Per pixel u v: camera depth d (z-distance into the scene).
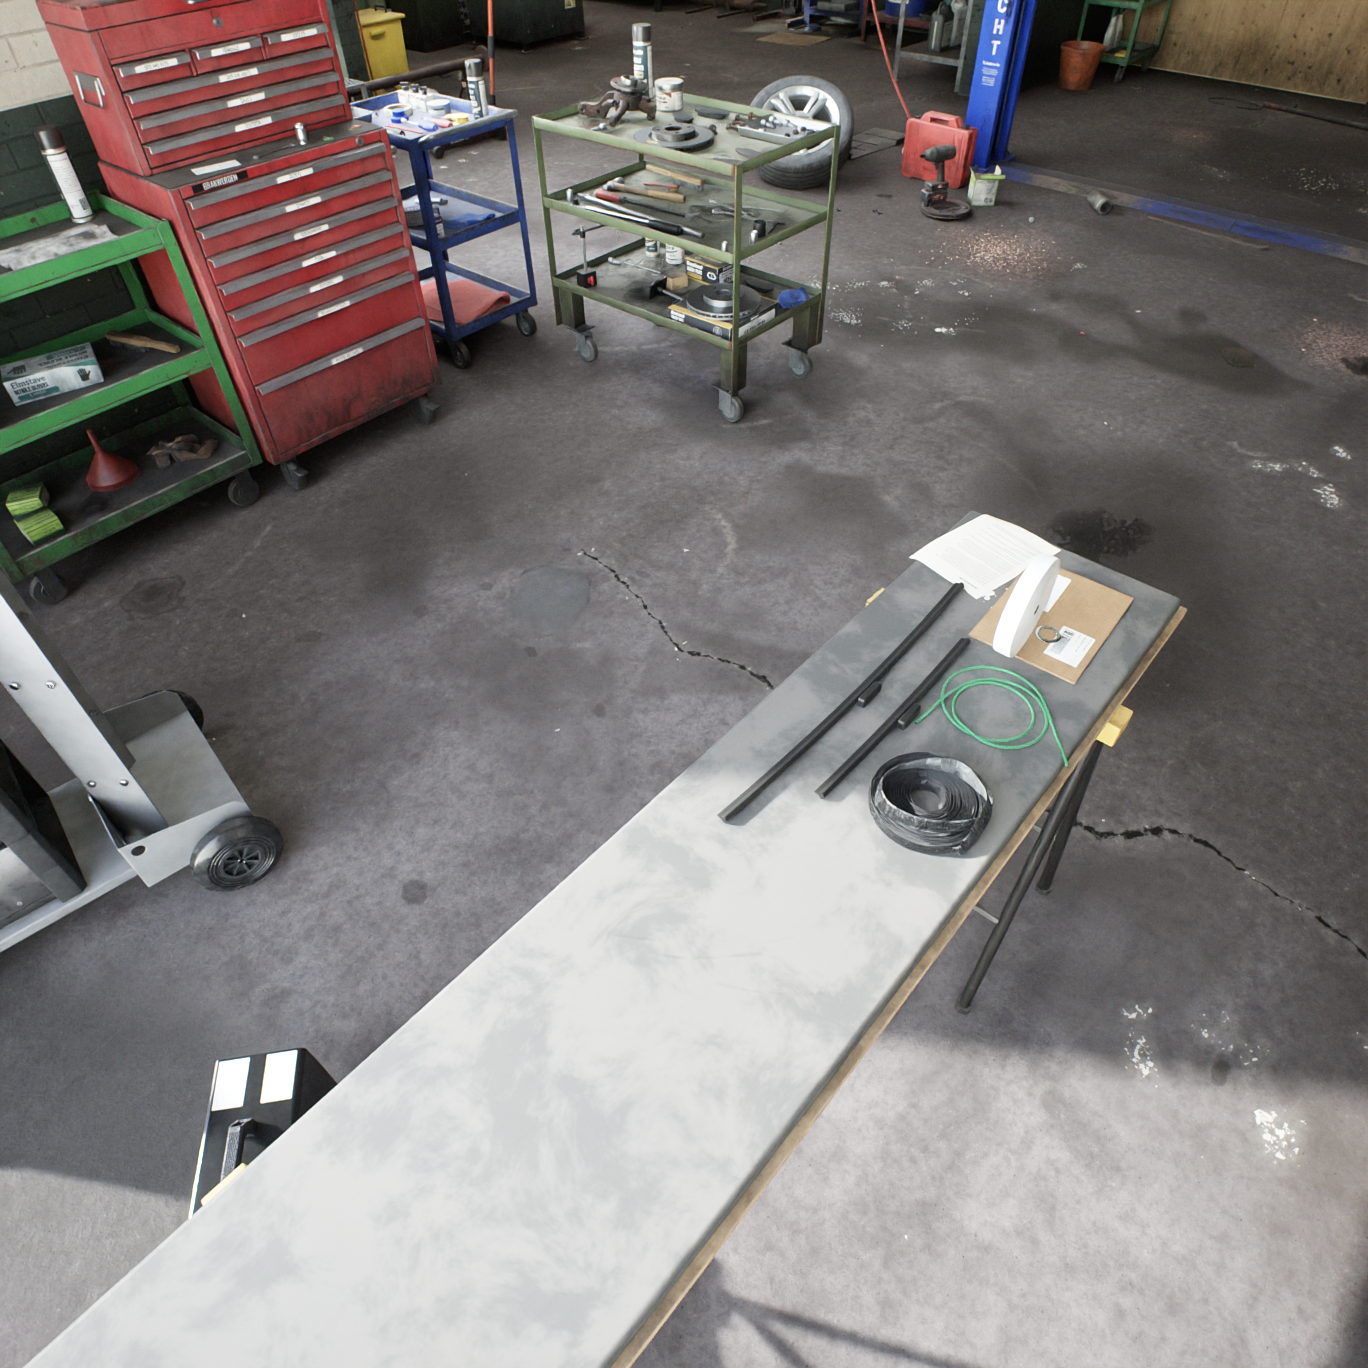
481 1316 0.780
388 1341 0.768
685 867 1.097
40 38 2.307
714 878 1.086
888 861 1.097
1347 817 2.016
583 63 7.287
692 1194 0.846
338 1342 0.767
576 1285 0.796
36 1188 1.530
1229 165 5.239
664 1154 0.871
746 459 3.085
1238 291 3.990
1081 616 1.390
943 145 4.554
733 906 1.059
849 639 1.371
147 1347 0.765
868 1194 1.509
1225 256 4.272
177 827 1.796
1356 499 2.869
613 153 5.540
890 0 7.428
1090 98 6.307
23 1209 1.507
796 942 1.025
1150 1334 1.358
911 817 1.097
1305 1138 1.548
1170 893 1.893
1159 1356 1.338
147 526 2.891
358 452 3.171
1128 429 3.182
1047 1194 1.501
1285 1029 1.684
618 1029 0.959
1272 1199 1.483
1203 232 4.473
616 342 3.722
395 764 2.181
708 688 2.337
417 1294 0.792
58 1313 1.401
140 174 2.353
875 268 4.211
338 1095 0.915
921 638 1.370
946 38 6.463
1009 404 3.315
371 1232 0.827
